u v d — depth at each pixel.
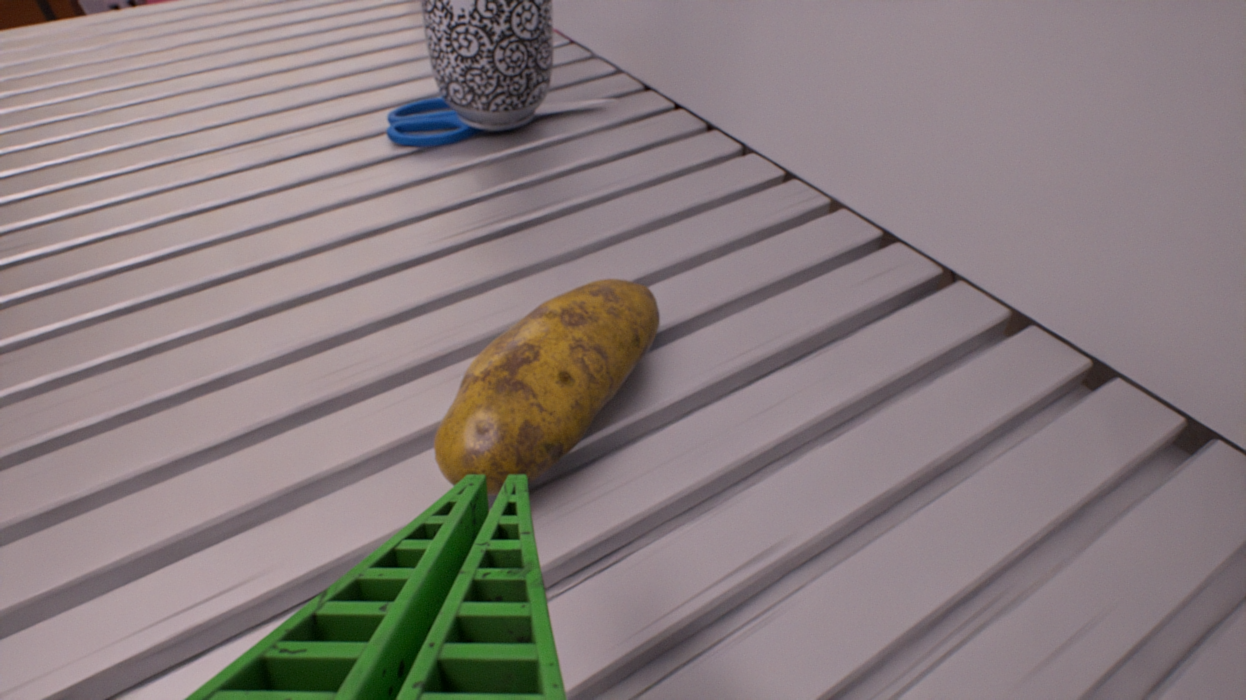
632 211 0.335
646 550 0.200
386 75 0.470
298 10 0.586
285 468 0.224
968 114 0.260
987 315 0.273
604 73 0.467
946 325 0.269
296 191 0.356
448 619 0.090
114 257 0.316
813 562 0.209
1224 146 0.195
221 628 0.190
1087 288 0.246
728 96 0.379
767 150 0.368
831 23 0.299
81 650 0.181
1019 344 0.260
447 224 0.330
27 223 0.342
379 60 0.491
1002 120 0.249
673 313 0.278
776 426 0.233
